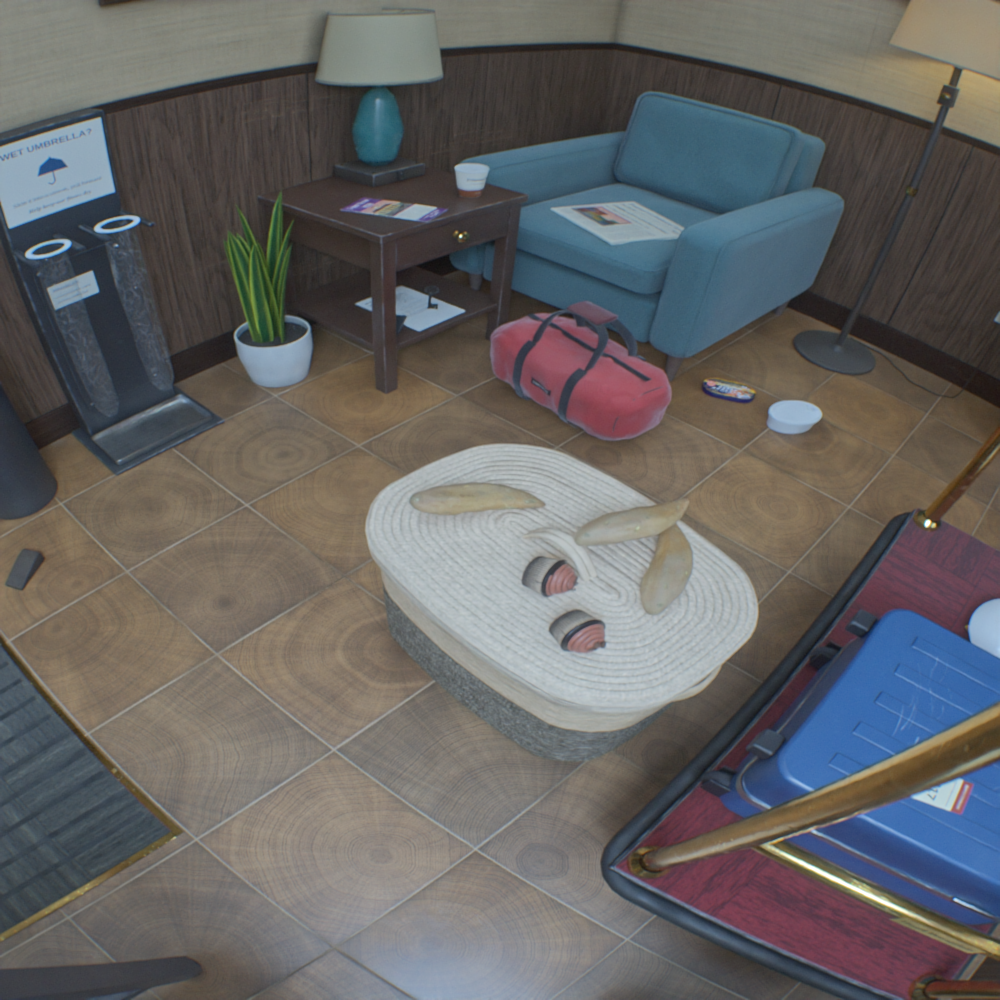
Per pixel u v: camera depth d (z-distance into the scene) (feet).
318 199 5.401
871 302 7.318
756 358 7.224
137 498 5.335
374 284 5.388
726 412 6.522
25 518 5.097
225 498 5.397
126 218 4.307
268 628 4.608
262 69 4.478
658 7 6.021
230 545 5.078
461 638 3.208
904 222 6.366
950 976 2.275
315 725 4.133
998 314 6.330
